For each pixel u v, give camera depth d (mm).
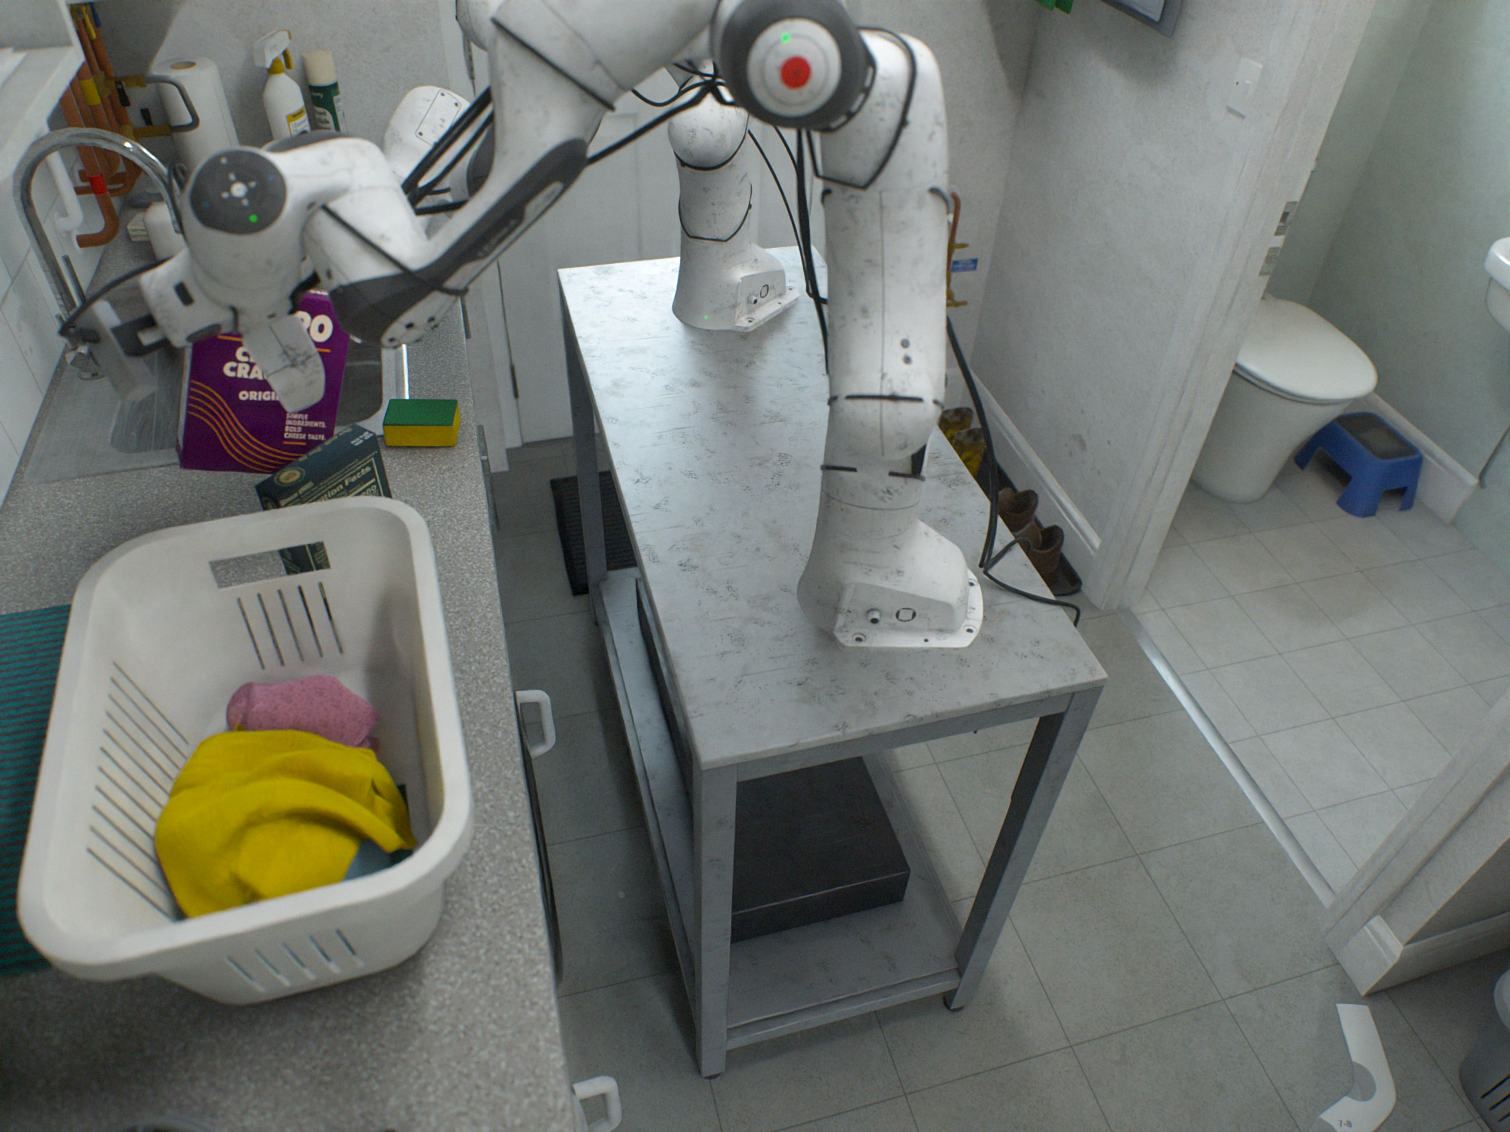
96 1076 809
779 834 1744
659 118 856
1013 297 2696
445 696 855
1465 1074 1689
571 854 1982
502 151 803
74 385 1503
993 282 2787
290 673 1100
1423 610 2557
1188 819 2087
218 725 1065
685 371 1606
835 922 1739
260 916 707
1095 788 2136
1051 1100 1679
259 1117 794
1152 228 2094
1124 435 2311
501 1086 820
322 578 1054
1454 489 2769
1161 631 2472
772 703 1133
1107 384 2344
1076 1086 1696
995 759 2181
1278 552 2698
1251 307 1975
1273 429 2586
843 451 1086
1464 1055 1744
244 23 1951
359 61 2053
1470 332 2661
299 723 1003
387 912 739
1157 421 2162
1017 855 1427
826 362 1052
